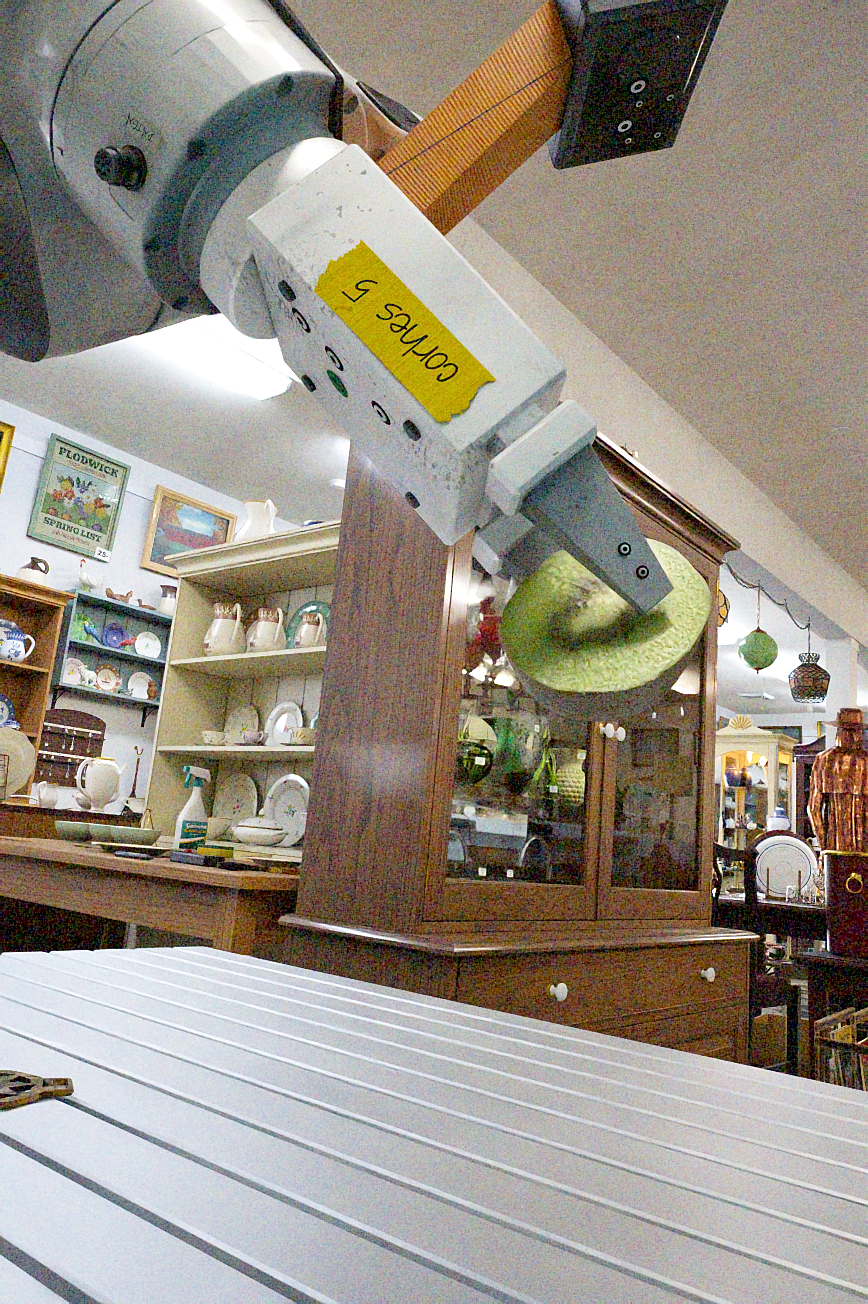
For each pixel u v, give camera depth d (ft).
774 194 11.181
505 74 0.955
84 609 18.129
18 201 1.019
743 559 19.268
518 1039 2.599
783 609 22.603
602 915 6.852
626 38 0.928
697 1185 1.529
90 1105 1.670
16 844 7.841
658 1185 1.512
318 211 0.823
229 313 0.930
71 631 17.832
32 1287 1.011
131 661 18.857
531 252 12.661
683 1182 1.539
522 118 0.953
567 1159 1.602
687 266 12.662
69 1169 1.373
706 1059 2.555
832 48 9.153
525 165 11.072
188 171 0.852
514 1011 5.361
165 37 0.836
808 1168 1.671
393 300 0.807
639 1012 6.497
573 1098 2.013
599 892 6.803
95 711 18.212
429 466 0.869
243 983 3.127
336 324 0.807
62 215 1.057
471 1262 1.169
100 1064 1.964
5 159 0.990
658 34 0.928
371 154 1.031
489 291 0.813
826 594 22.981
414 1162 1.517
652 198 11.431
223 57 0.834
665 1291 1.137
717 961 7.590
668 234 12.055
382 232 0.821
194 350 14.295
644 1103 2.024
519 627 0.851
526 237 12.363
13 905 10.020
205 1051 2.138
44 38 0.875
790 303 13.273
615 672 0.801
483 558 1.000
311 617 10.347
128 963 3.337
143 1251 1.119
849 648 24.550
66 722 17.683
